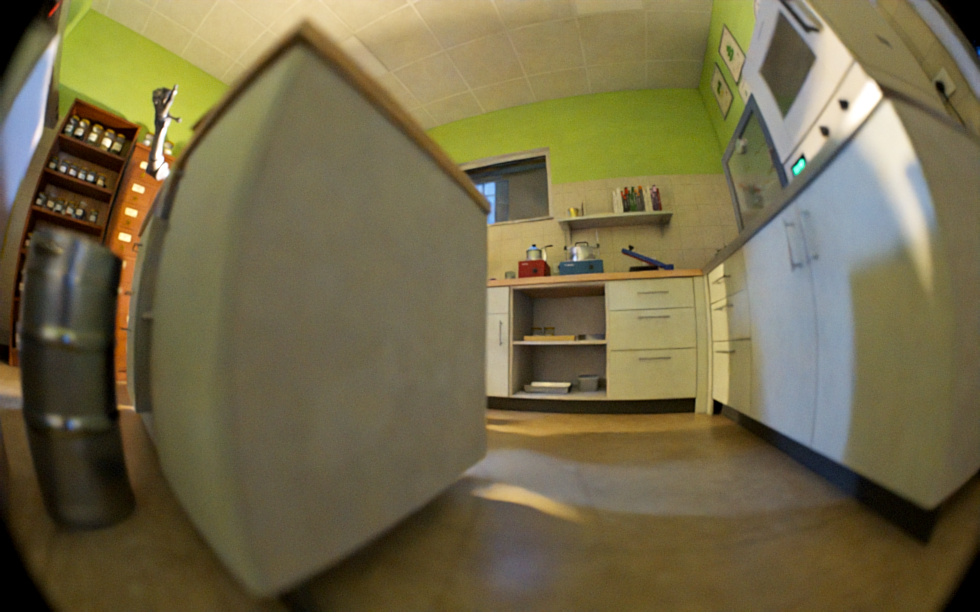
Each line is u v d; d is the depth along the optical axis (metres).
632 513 0.625
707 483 0.699
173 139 1.580
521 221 2.796
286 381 0.311
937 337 0.138
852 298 0.409
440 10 1.790
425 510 0.678
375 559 0.444
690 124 2.355
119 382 1.005
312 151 0.347
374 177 0.473
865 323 0.360
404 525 0.592
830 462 0.457
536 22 1.926
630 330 1.790
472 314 0.828
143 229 0.751
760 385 0.914
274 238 0.303
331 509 0.337
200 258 0.271
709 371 1.561
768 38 0.513
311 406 0.342
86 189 0.766
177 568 0.197
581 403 1.895
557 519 0.641
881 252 0.296
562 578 0.414
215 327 0.231
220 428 0.220
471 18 1.894
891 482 0.180
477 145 3.126
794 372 0.676
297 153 0.324
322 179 0.369
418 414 0.569
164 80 1.263
